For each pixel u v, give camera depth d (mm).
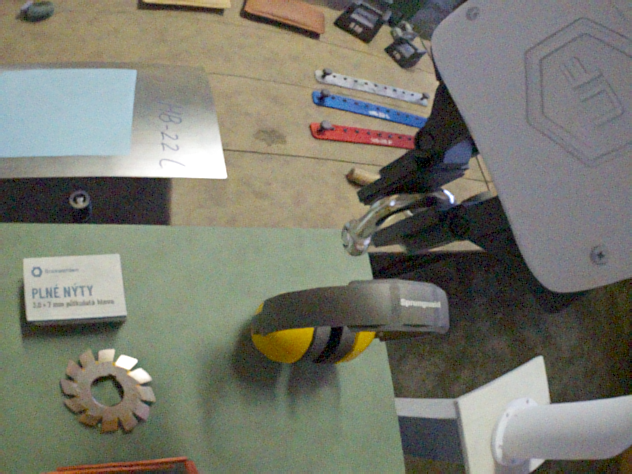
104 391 300
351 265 469
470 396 459
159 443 301
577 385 2149
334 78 887
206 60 751
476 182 984
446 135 129
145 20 725
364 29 990
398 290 242
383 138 873
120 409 289
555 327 2213
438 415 569
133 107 480
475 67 97
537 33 77
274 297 280
